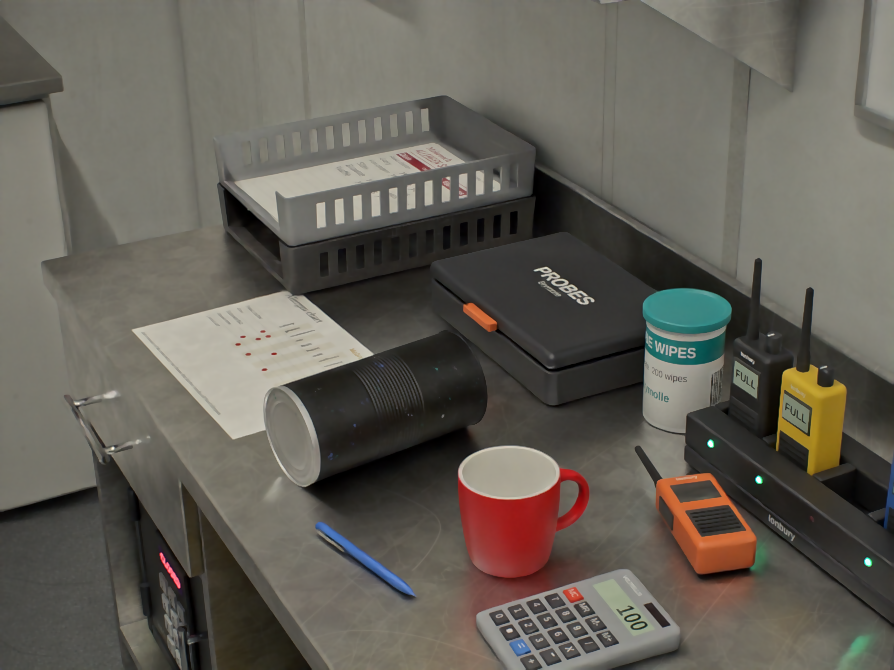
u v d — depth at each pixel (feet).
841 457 4.721
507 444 5.193
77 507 10.344
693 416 4.955
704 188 5.681
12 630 9.176
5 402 9.757
